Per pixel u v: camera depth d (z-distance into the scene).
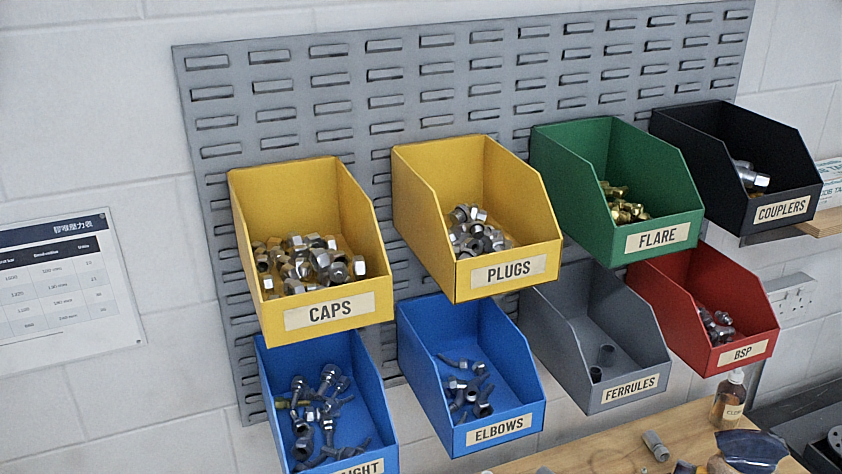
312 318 0.745
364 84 0.894
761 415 1.585
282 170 0.891
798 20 1.150
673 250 0.922
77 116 0.789
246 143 0.869
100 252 0.868
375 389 0.946
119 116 0.807
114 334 0.926
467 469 1.349
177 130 0.840
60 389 0.936
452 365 1.105
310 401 1.042
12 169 0.787
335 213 0.951
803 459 1.461
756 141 1.082
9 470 0.962
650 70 1.056
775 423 1.561
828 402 1.621
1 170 0.783
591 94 1.040
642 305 1.076
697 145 1.007
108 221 0.855
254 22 0.818
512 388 1.060
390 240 1.020
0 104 0.752
